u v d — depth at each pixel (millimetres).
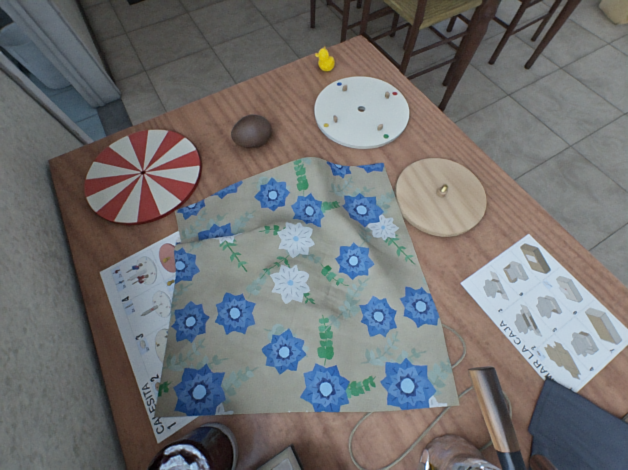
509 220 497
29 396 308
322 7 2036
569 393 384
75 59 1440
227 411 385
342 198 511
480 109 1626
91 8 2065
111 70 1794
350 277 455
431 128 583
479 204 492
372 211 506
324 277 456
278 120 597
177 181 528
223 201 502
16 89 613
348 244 464
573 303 438
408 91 626
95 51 1704
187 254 456
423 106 608
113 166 543
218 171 546
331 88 621
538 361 406
